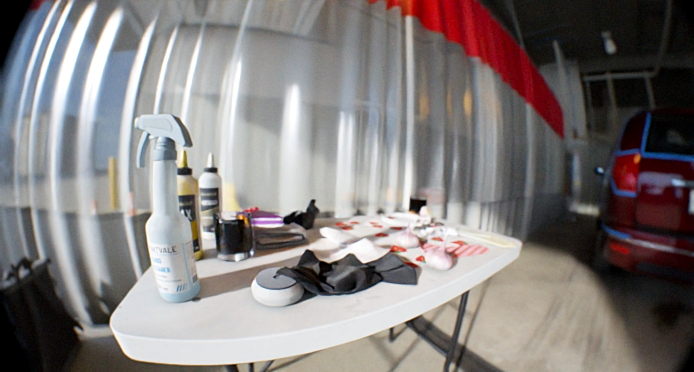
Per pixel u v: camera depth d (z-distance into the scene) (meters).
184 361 0.138
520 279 1.501
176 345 0.136
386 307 0.267
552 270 1.538
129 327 0.116
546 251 2.057
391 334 0.930
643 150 0.602
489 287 1.456
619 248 0.767
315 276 0.335
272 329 0.202
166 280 0.189
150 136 0.196
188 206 0.315
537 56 5.462
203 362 0.150
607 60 3.099
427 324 1.095
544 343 0.701
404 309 0.282
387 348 0.908
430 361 0.792
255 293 0.246
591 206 4.602
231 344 0.168
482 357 0.753
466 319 1.097
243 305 0.236
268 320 0.217
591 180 4.591
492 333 0.919
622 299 0.681
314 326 0.219
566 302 0.987
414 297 0.292
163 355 0.126
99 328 0.408
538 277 1.468
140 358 0.108
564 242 2.281
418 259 0.436
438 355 0.827
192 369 0.541
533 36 4.463
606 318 0.619
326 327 0.223
